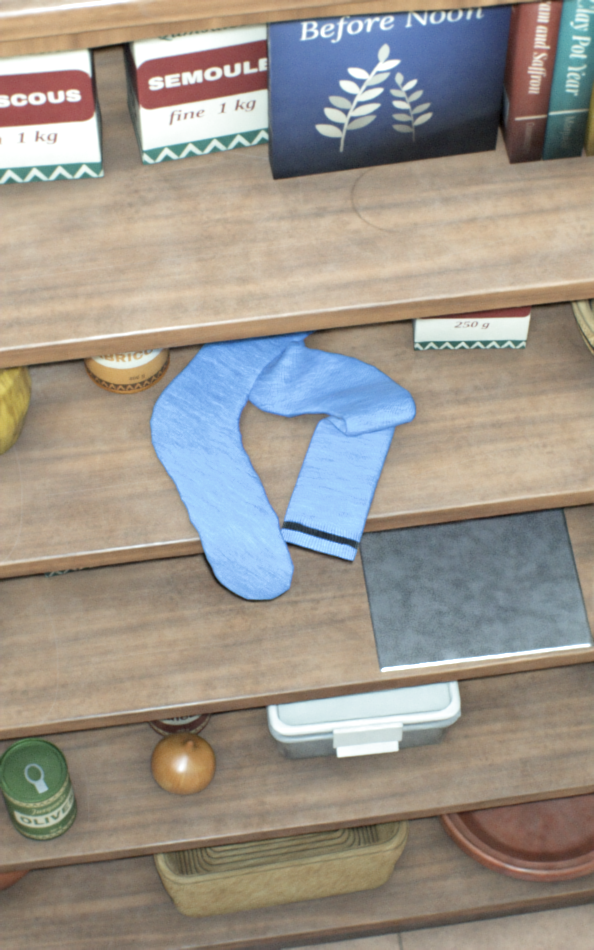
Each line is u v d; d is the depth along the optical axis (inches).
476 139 62.45
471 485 70.71
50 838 90.99
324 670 80.66
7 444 70.62
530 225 61.54
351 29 57.46
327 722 90.20
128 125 63.48
